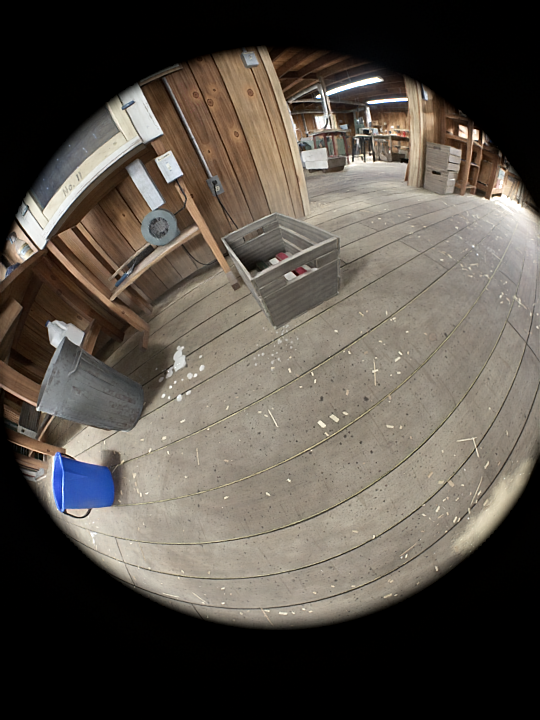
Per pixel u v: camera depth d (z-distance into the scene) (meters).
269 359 0.556
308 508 0.296
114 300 0.660
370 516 0.243
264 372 0.535
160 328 0.857
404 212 0.887
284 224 0.680
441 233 0.673
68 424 0.715
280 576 0.187
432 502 0.202
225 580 0.183
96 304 0.835
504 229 0.538
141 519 0.314
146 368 0.715
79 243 0.463
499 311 0.351
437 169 0.854
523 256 0.369
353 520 0.250
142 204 0.632
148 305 0.985
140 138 0.233
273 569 0.204
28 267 0.247
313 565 0.196
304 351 0.536
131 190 0.541
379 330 0.498
